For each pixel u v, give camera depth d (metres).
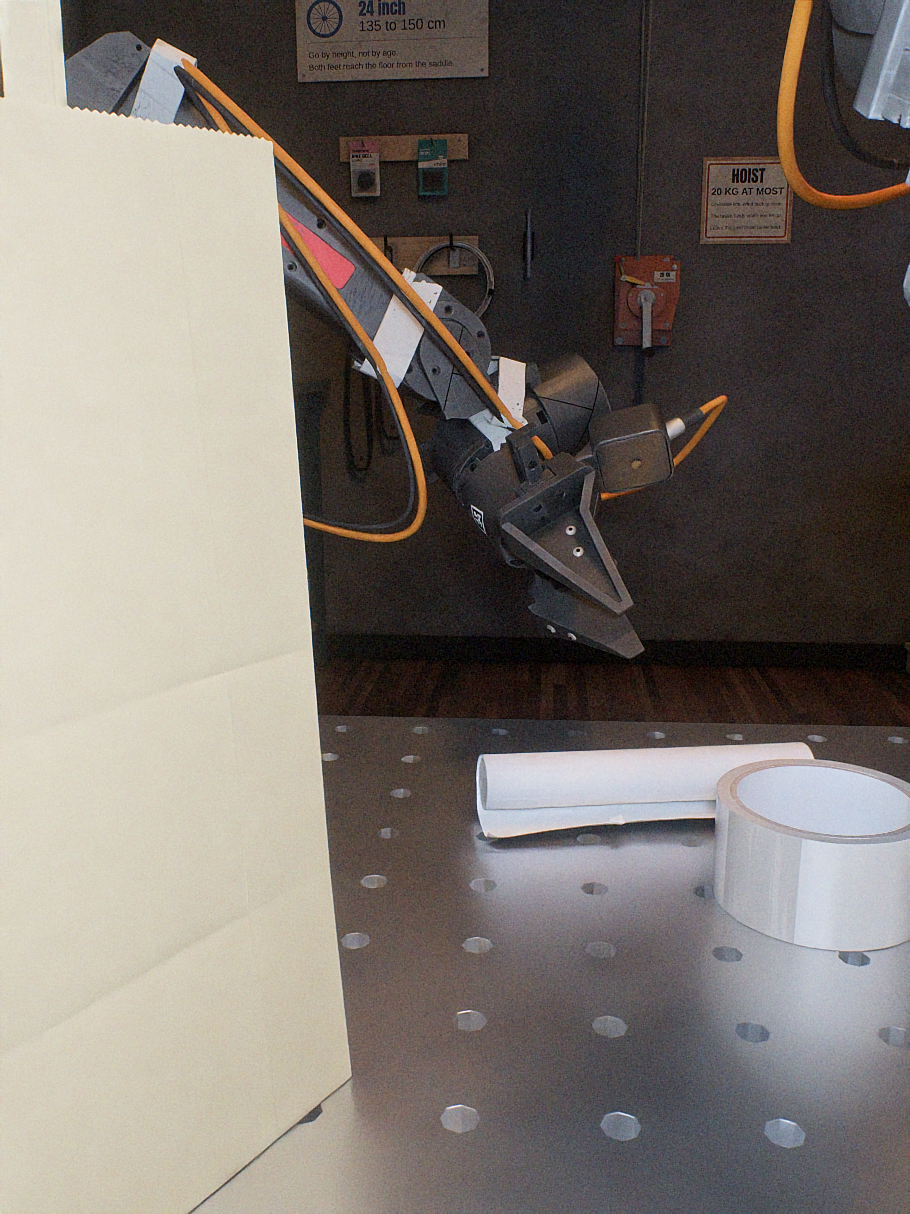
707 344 3.110
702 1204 0.299
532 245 3.080
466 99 3.016
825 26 0.296
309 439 3.163
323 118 3.063
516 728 0.694
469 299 3.143
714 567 3.259
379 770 0.624
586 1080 0.353
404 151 3.049
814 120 2.944
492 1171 0.313
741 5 2.894
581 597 0.627
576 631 0.609
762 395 3.128
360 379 3.227
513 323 3.147
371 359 0.618
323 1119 0.335
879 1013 0.387
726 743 0.665
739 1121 0.333
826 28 0.297
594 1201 0.301
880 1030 0.379
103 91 0.545
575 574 0.563
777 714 2.858
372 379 3.224
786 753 0.563
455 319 0.634
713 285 3.070
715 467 3.189
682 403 3.155
